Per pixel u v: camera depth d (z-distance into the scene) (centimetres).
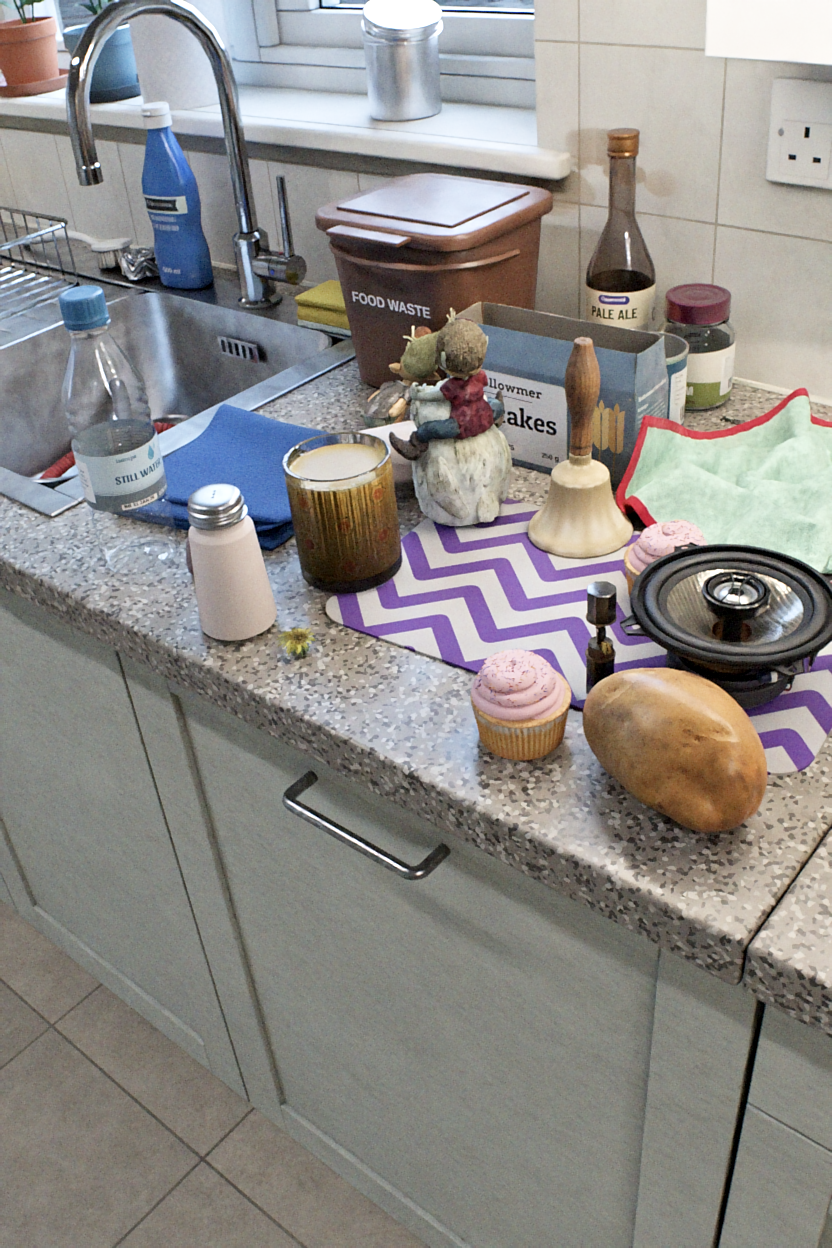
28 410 139.8
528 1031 86.4
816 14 77.8
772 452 91.0
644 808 66.2
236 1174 143.1
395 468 94.8
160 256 144.5
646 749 62.2
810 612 70.1
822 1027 56.9
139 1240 136.9
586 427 85.0
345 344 126.1
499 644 79.7
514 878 75.8
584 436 85.3
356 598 85.7
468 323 84.3
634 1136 84.0
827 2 76.9
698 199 104.6
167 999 142.5
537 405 95.9
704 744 60.8
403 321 107.9
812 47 79.1
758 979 58.3
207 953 122.1
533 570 86.8
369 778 73.7
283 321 133.4
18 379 137.5
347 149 126.2
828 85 91.2
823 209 97.5
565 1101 88.2
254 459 103.4
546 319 97.4
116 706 104.8
